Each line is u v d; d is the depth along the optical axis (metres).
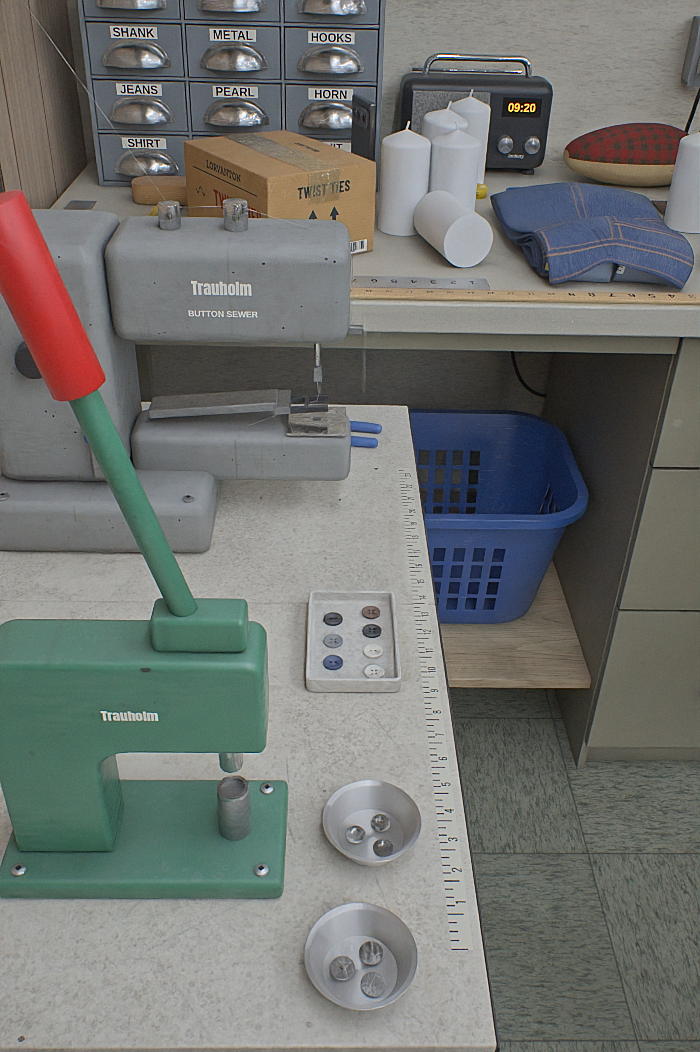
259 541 0.972
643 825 1.614
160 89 1.472
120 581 0.911
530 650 1.679
